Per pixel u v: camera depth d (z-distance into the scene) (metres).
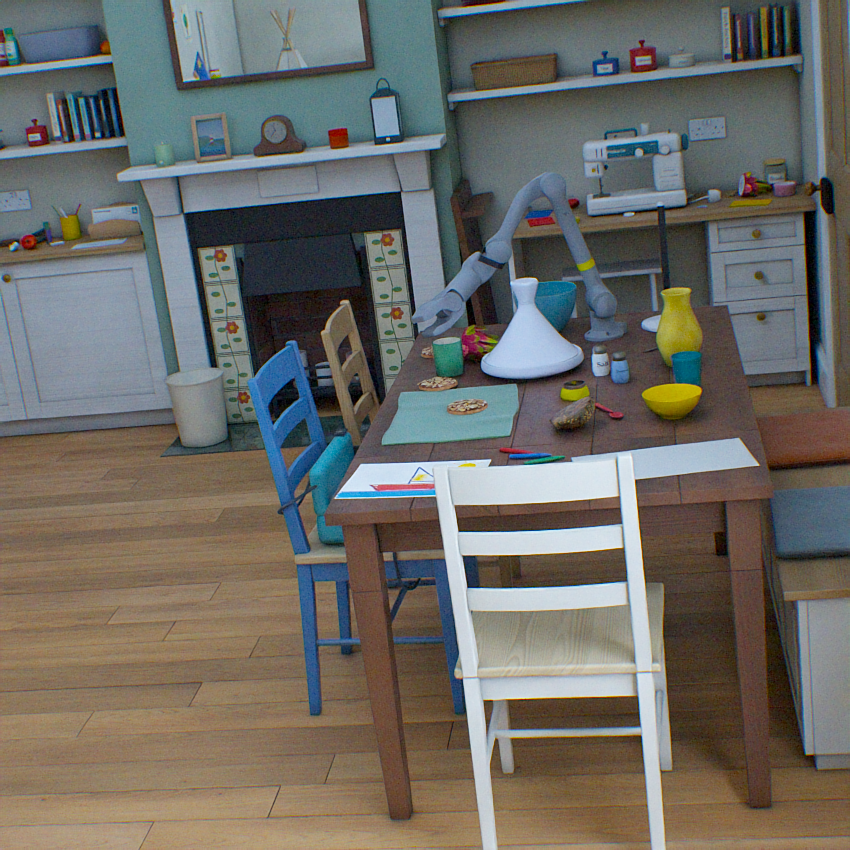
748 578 3.046
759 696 3.130
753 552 3.027
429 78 5.901
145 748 3.802
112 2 5.972
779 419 4.160
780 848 3.073
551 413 3.567
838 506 3.504
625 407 3.542
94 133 6.399
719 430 3.301
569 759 3.504
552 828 3.241
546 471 2.792
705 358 3.855
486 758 3.061
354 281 6.112
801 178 6.182
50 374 6.525
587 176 5.999
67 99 6.308
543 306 4.215
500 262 4.063
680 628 4.085
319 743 3.719
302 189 6.057
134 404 6.508
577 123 6.233
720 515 3.047
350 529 3.129
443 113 5.936
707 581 4.353
